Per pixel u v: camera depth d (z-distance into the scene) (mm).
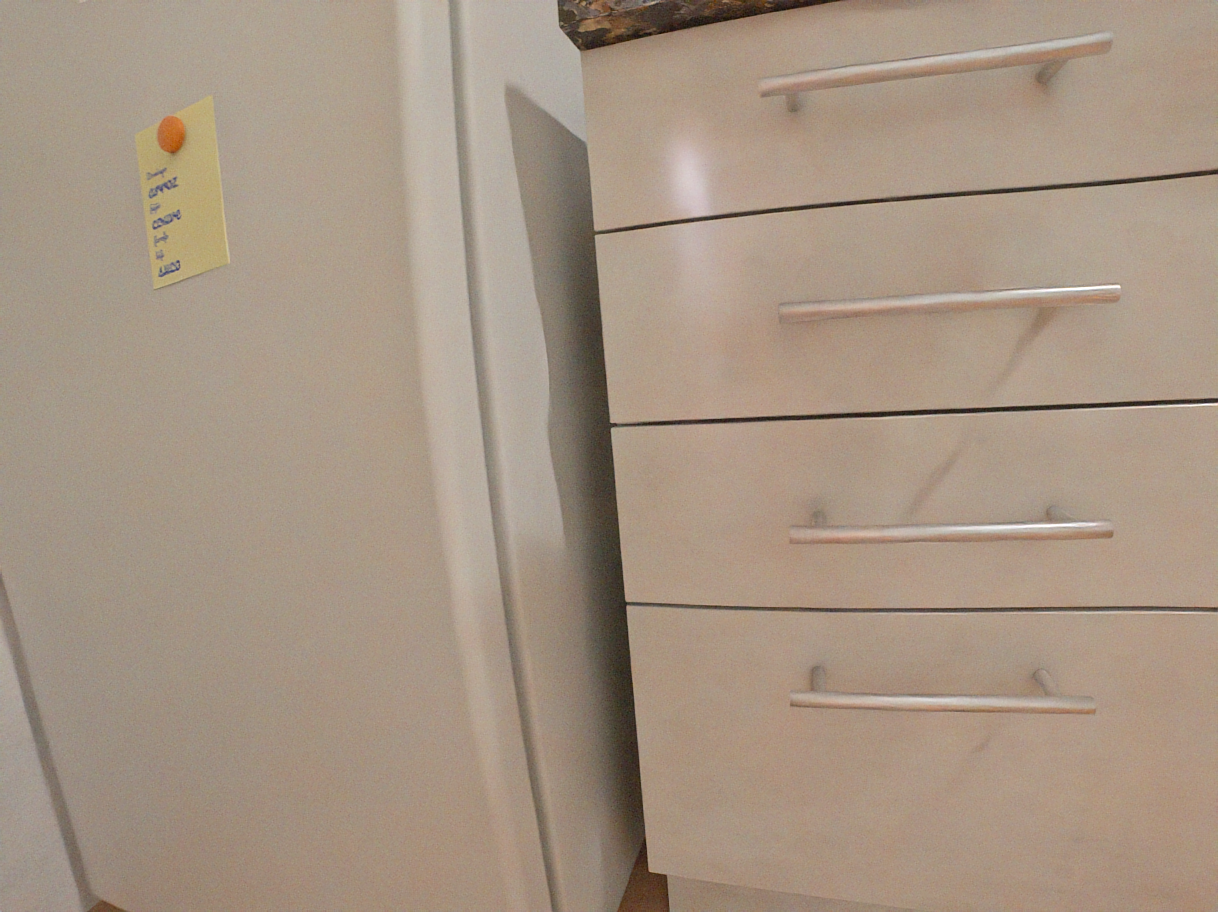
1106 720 369
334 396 355
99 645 498
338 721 401
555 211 498
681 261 418
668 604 465
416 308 328
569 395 515
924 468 387
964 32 338
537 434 451
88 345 435
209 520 412
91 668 510
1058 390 353
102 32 382
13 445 497
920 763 415
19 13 409
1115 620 359
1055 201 337
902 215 368
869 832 435
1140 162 319
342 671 390
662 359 432
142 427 424
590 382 565
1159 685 356
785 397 410
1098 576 360
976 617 389
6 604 574
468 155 374
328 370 353
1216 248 313
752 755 456
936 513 389
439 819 386
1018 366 359
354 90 321
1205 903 365
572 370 523
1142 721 362
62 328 444
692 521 443
